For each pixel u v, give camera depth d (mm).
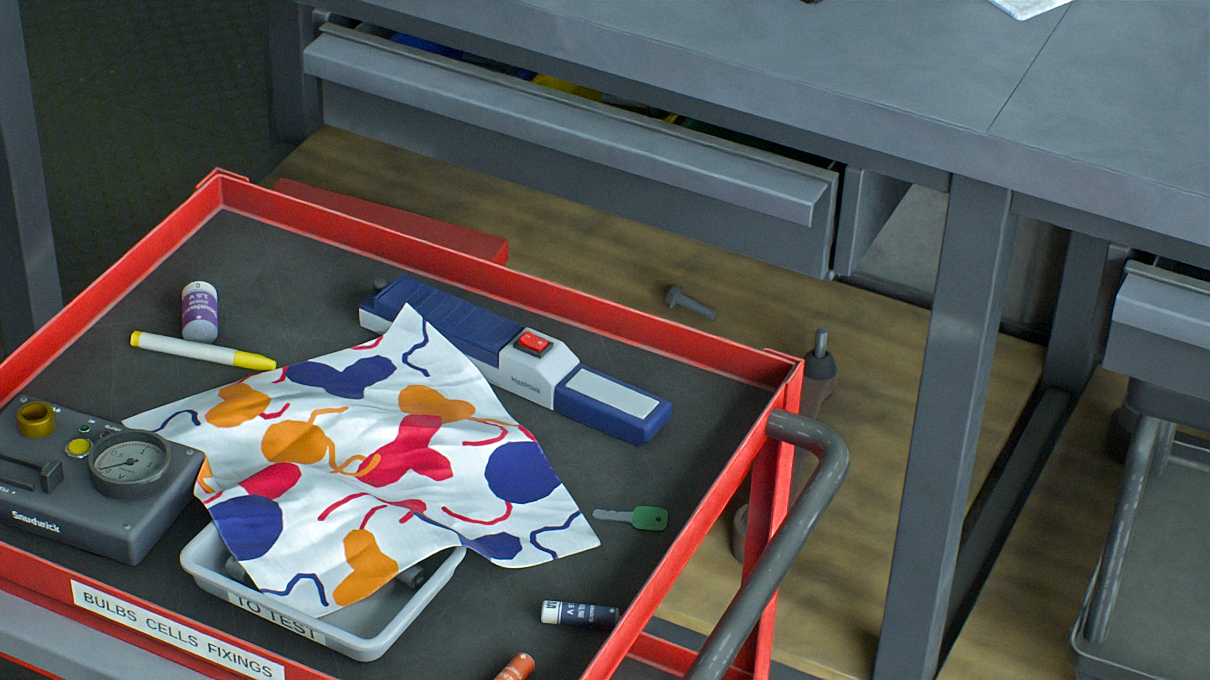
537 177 1991
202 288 1673
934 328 1906
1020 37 1849
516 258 2714
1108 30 1862
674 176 1875
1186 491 2288
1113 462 2456
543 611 1441
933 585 2074
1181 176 1696
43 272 2454
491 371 1629
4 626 1447
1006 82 1793
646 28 1842
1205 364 1780
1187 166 1707
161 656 1430
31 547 1490
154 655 1432
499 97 1936
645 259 2720
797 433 1577
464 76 1961
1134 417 2420
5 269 2439
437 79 1956
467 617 1452
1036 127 1743
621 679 1858
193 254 1748
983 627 2254
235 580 1466
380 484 1546
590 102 1927
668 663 1865
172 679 1416
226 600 1455
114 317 1684
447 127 2006
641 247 2739
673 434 1599
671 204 1938
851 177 1858
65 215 3142
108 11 3576
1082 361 2544
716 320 2631
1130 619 2143
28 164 2367
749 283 2689
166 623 1413
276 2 2797
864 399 2526
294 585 1456
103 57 3468
